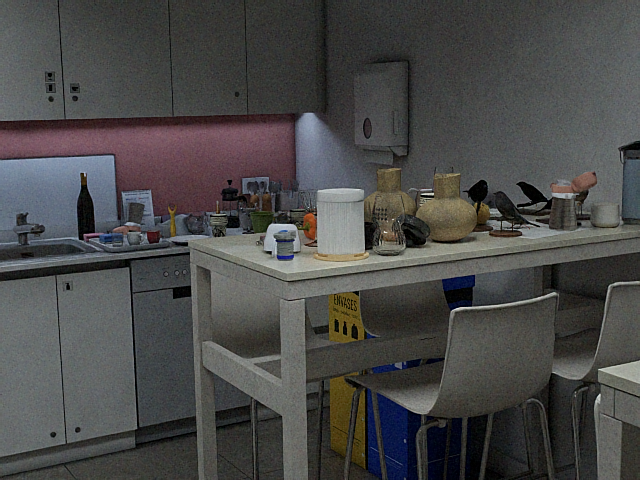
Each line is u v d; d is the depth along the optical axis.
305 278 2.164
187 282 4.033
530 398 2.515
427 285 3.370
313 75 4.544
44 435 3.793
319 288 2.190
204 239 2.673
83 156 4.320
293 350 2.177
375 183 4.296
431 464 3.567
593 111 3.124
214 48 4.256
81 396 3.853
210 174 4.682
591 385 2.618
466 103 3.685
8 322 3.659
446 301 3.384
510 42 3.437
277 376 2.492
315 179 4.767
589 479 3.302
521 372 2.353
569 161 3.240
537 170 3.379
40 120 4.213
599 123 3.107
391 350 2.671
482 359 2.280
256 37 4.359
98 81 3.998
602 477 1.372
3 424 3.700
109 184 4.401
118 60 4.032
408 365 3.446
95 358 3.864
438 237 2.528
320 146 4.692
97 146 4.364
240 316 3.024
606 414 1.353
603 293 3.163
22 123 4.173
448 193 2.527
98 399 3.894
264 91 4.416
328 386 4.493
